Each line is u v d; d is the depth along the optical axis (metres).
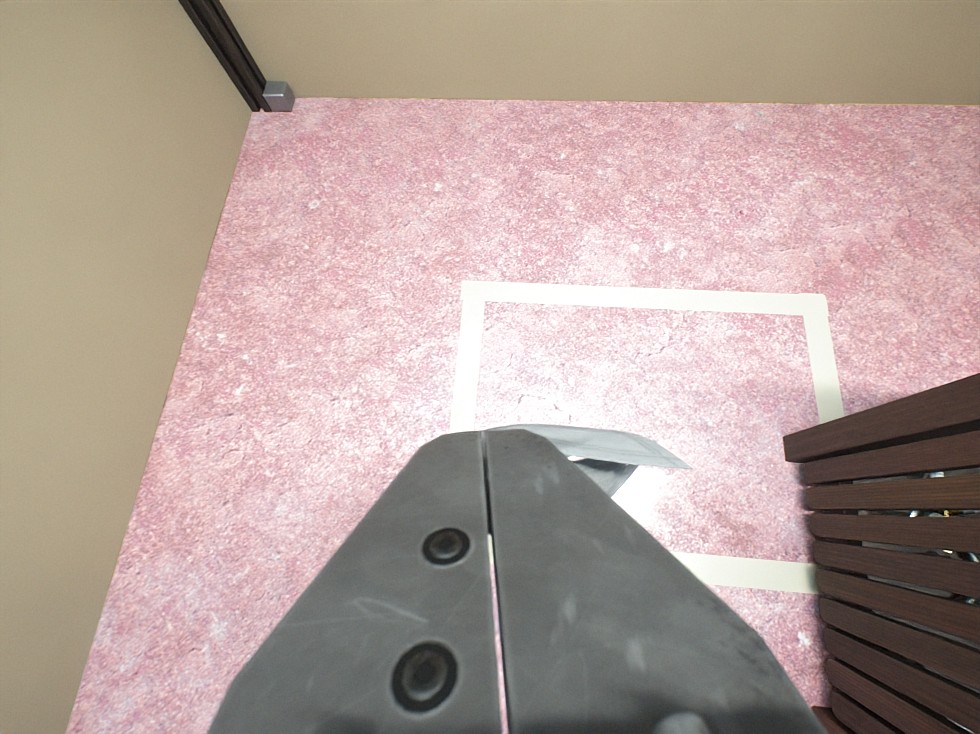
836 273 0.489
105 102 0.395
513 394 0.465
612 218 0.525
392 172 0.562
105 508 0.417
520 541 0.071
